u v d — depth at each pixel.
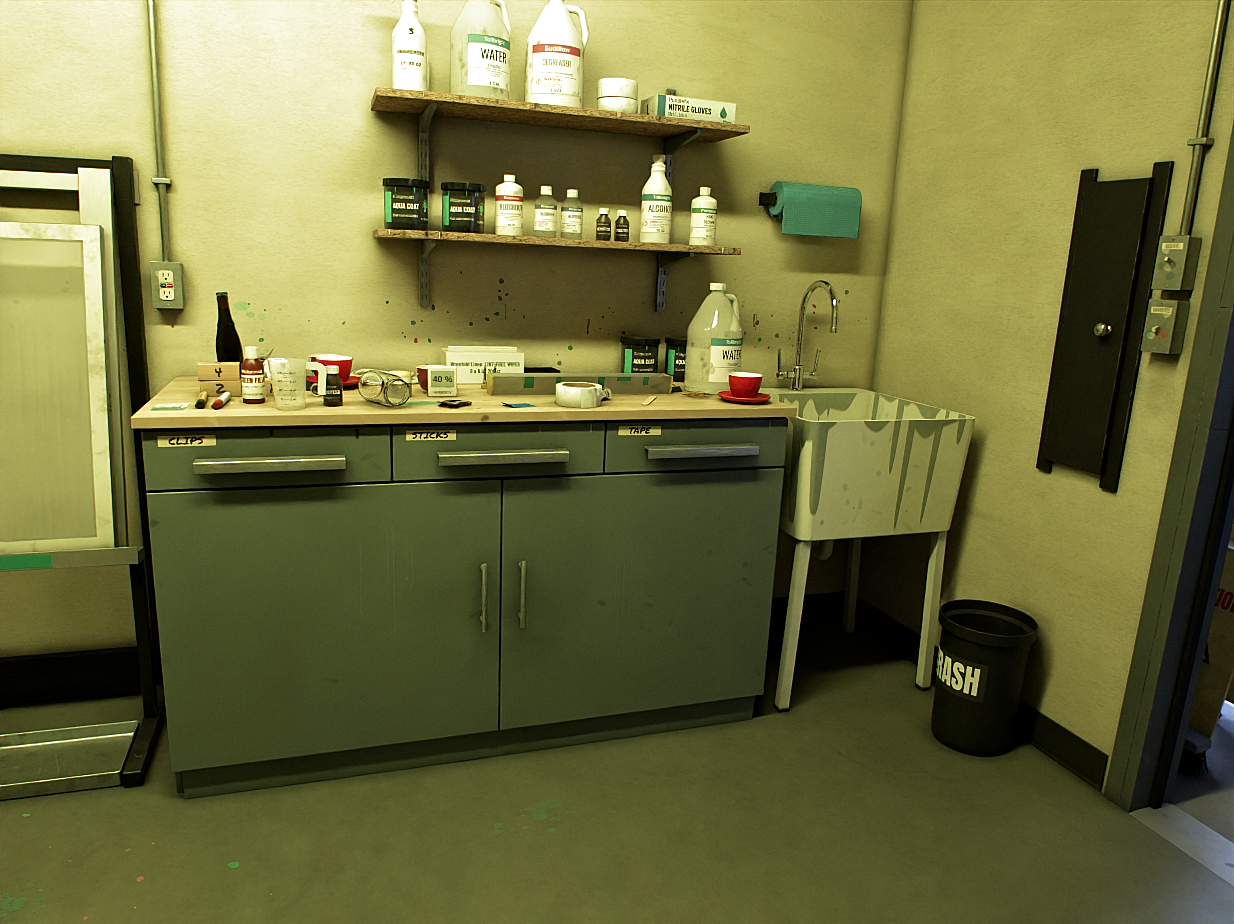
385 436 1.879
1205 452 1.835
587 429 2.029
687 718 2.337
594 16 2.390
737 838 1.897
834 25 2.626
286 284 2.292
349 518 1.894
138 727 2.163
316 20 2.170
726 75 2.552
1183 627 1.945
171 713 1.864
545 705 2.163
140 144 2.107
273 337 2.312
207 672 1.870
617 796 2.030
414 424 1.912
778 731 2.351
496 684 2.105
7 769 2.001
